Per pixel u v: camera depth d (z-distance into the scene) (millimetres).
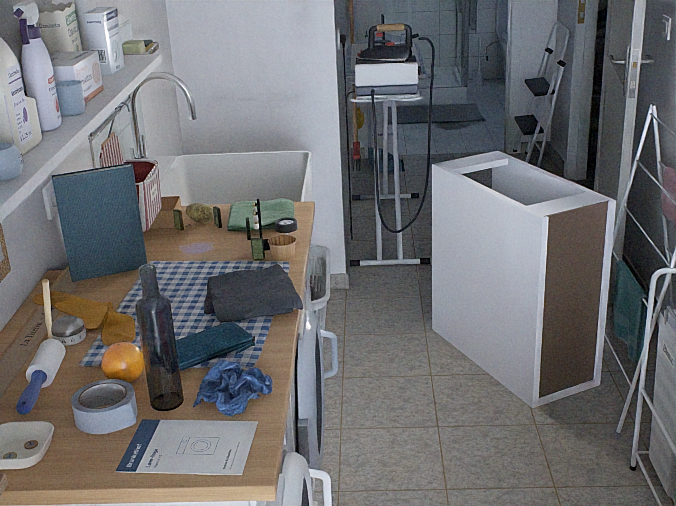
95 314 1970
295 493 1769
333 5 3595
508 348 3211
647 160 3771
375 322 3789
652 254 3742
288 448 2025
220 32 3650
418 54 4447
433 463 2890
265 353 1790
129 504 1433
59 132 1728
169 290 2070
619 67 3699
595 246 3025
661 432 2601
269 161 3189
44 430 1550
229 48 3675
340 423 3121
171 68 3681
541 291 2973
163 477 1439
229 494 1415
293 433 2153
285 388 1667
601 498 2698
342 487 2800
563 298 3045
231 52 3682
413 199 5135
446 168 3365
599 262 3060
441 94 7061
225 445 1507
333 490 2788
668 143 3498
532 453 2915
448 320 3570
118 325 1908
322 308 3498
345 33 5360
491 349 3319
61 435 1559
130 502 1427
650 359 3417
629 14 3428
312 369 2256
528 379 3136
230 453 1486
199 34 3655
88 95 1950
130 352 1671
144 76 2238
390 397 3256
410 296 4000
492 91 7397
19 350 1842
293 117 3787
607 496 2705
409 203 5078
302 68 3701
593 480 2777
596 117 5469
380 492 2769
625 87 3466
